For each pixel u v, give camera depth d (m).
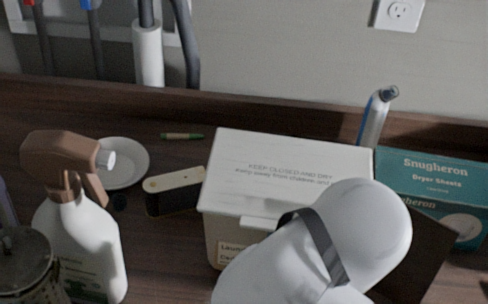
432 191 0.745
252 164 0.697
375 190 0.407
